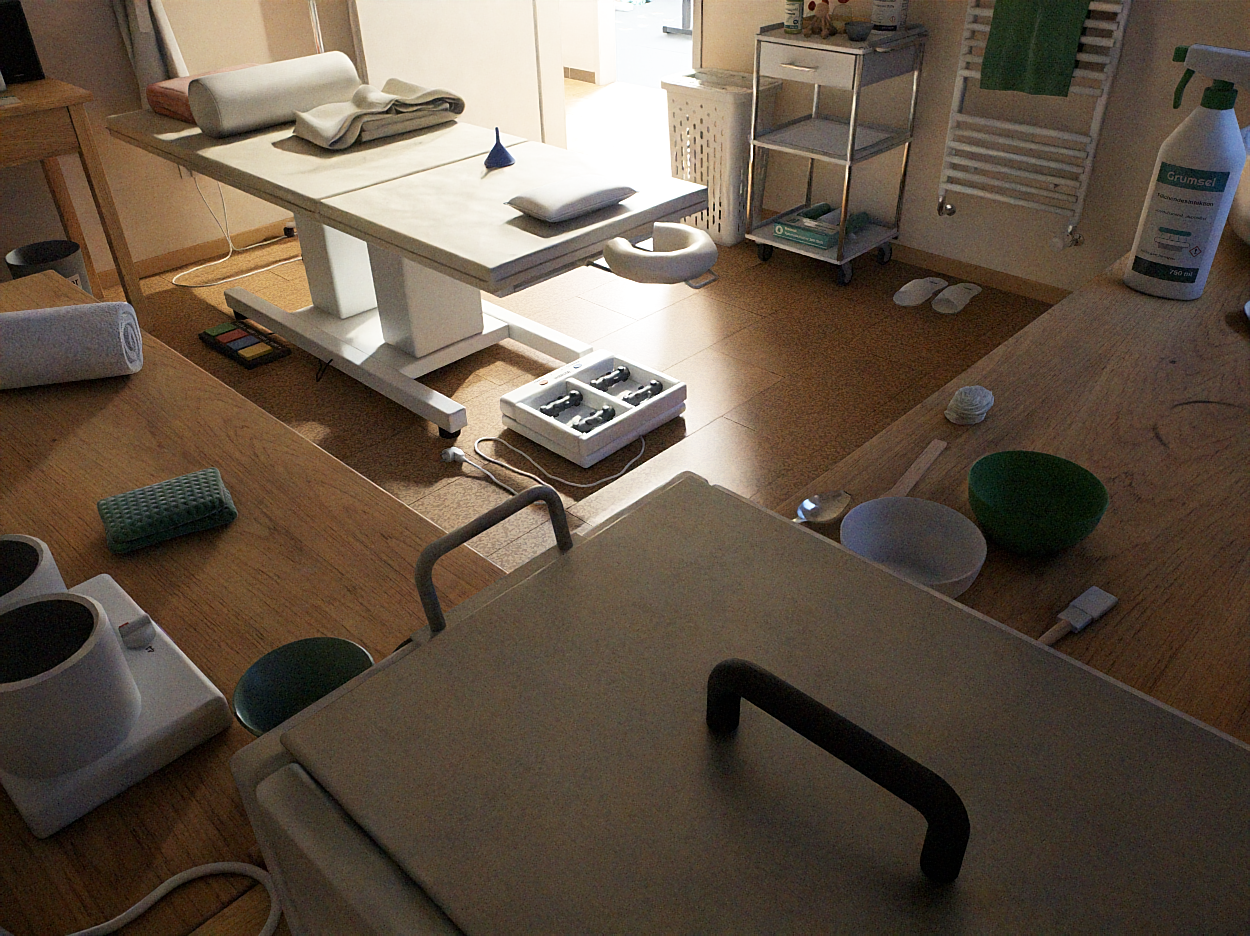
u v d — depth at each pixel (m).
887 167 3.524
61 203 3.285
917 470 0.914
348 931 0.383
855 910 0.338
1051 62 2.892
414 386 2.719
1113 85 2.902
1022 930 0.331
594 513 2.359
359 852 0.373
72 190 3.376
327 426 2.723
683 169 3.896
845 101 3.531
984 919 0.334
